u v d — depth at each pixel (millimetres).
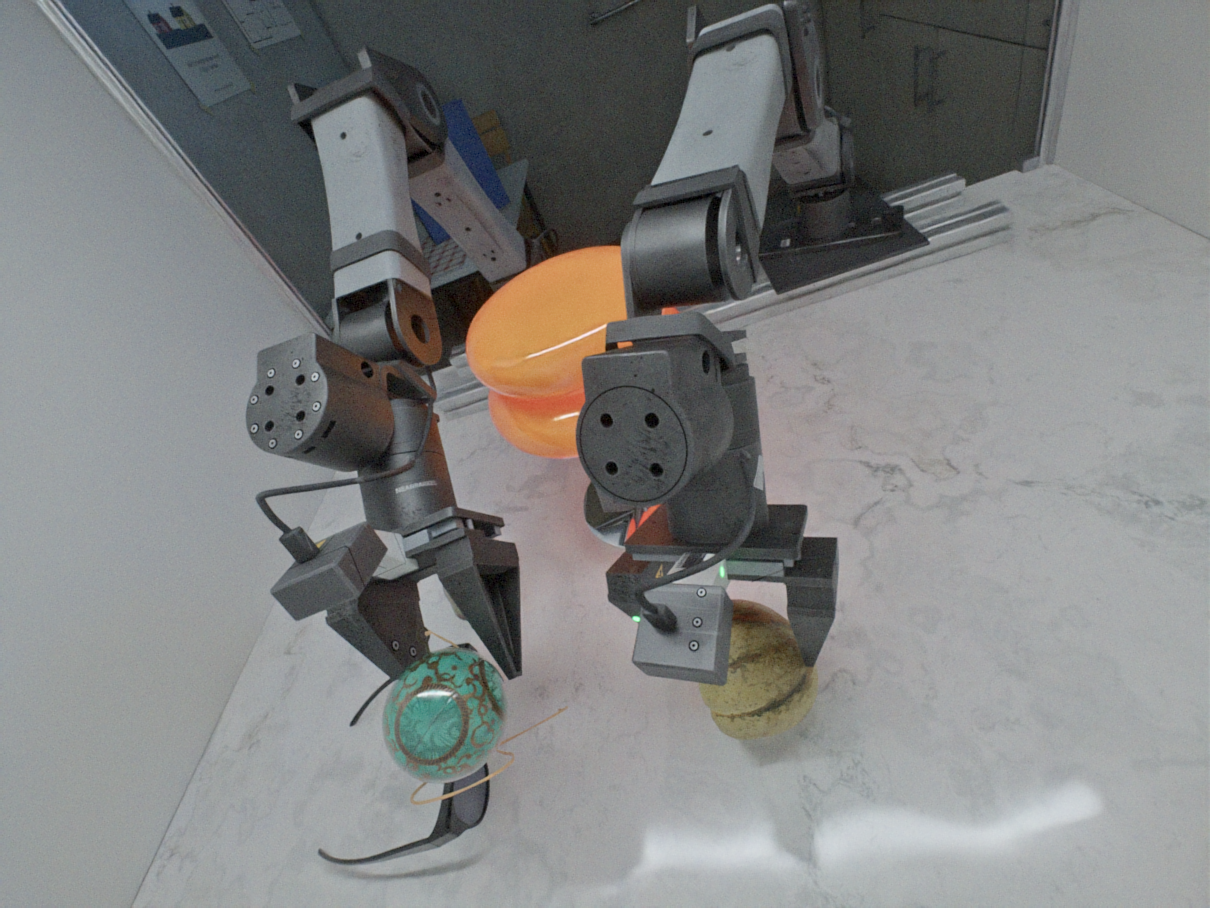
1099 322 563
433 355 441
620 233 2928
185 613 606
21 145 580
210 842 508
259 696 611
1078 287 605
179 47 1461
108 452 577
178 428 658
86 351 584
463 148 1692
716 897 354
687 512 322
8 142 569
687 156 326
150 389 639
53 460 529
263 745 563
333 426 320
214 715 605
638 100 2524
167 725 558
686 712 439
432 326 451
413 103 494
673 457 240
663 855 379
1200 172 576
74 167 627
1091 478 455
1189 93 563
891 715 389
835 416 599
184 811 541
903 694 395
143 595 571
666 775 413
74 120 642
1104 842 311
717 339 277
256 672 639
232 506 697
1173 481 431
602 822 406
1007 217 680
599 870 386
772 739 405
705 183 292
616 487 258
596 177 2735
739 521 316
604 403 250
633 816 402
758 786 387
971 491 484
